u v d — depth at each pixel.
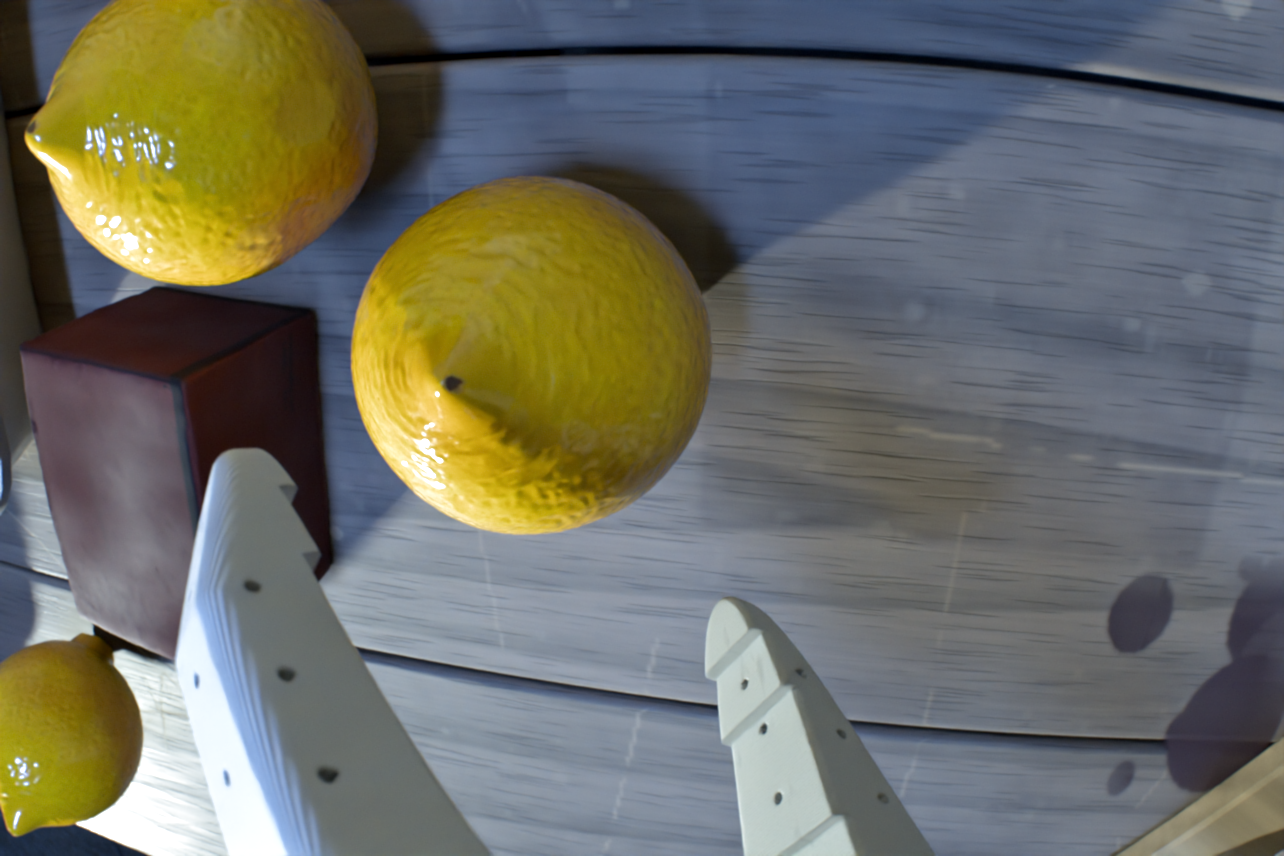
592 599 0.220
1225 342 0.157
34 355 0.168
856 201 0.166
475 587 0.227
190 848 0.331
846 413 0.184
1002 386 0.174
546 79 0.171
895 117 0.158
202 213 0.130
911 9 0.149
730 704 0.116
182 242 0.134
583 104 0.171
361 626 0.244
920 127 0.157
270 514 0.084
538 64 0.170
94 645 0.273
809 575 0.202
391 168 0.186
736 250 0.176
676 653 0.221
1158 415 0.167
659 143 0.171
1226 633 0.181
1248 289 0.151
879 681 0.210
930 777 0.219
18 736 0.226
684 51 0.294
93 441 0.173
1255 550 0.172
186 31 0.120
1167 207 0.150
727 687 0.118
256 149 0.129
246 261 0.146
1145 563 0.180
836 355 0.180
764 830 0.100
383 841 0.061
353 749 0.067
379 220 0.192
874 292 0.173
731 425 0.192
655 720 0.232
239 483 0.086
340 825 0.061
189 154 0.124
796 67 0.159
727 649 0.118
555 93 0.172
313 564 0.085
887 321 0.174
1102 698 0.197
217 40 0.122
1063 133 0.150
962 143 0.156
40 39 0.193
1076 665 0.195
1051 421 0.174
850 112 0.160
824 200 0.168
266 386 0.190
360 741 0.068
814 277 0.175
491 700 0.243
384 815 0.063
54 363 0.167
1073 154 0.151
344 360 0.209
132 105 0.119
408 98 0.179
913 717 0.212
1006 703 0.204
